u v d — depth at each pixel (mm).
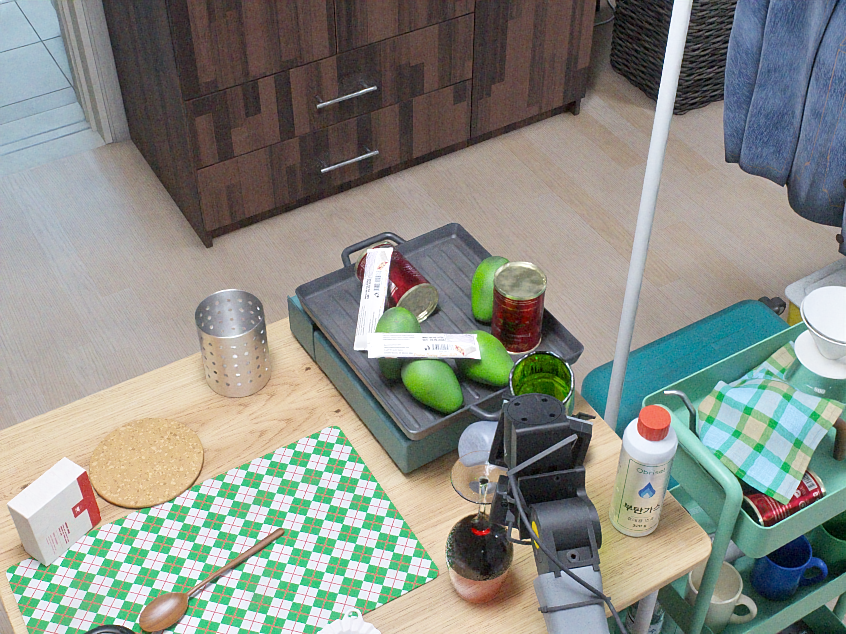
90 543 1570
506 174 3312
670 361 2380
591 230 3140
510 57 3200
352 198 3234
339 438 1699
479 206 3211
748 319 2465
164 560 1551
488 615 1497
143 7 2761
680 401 1790
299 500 1621
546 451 1142
